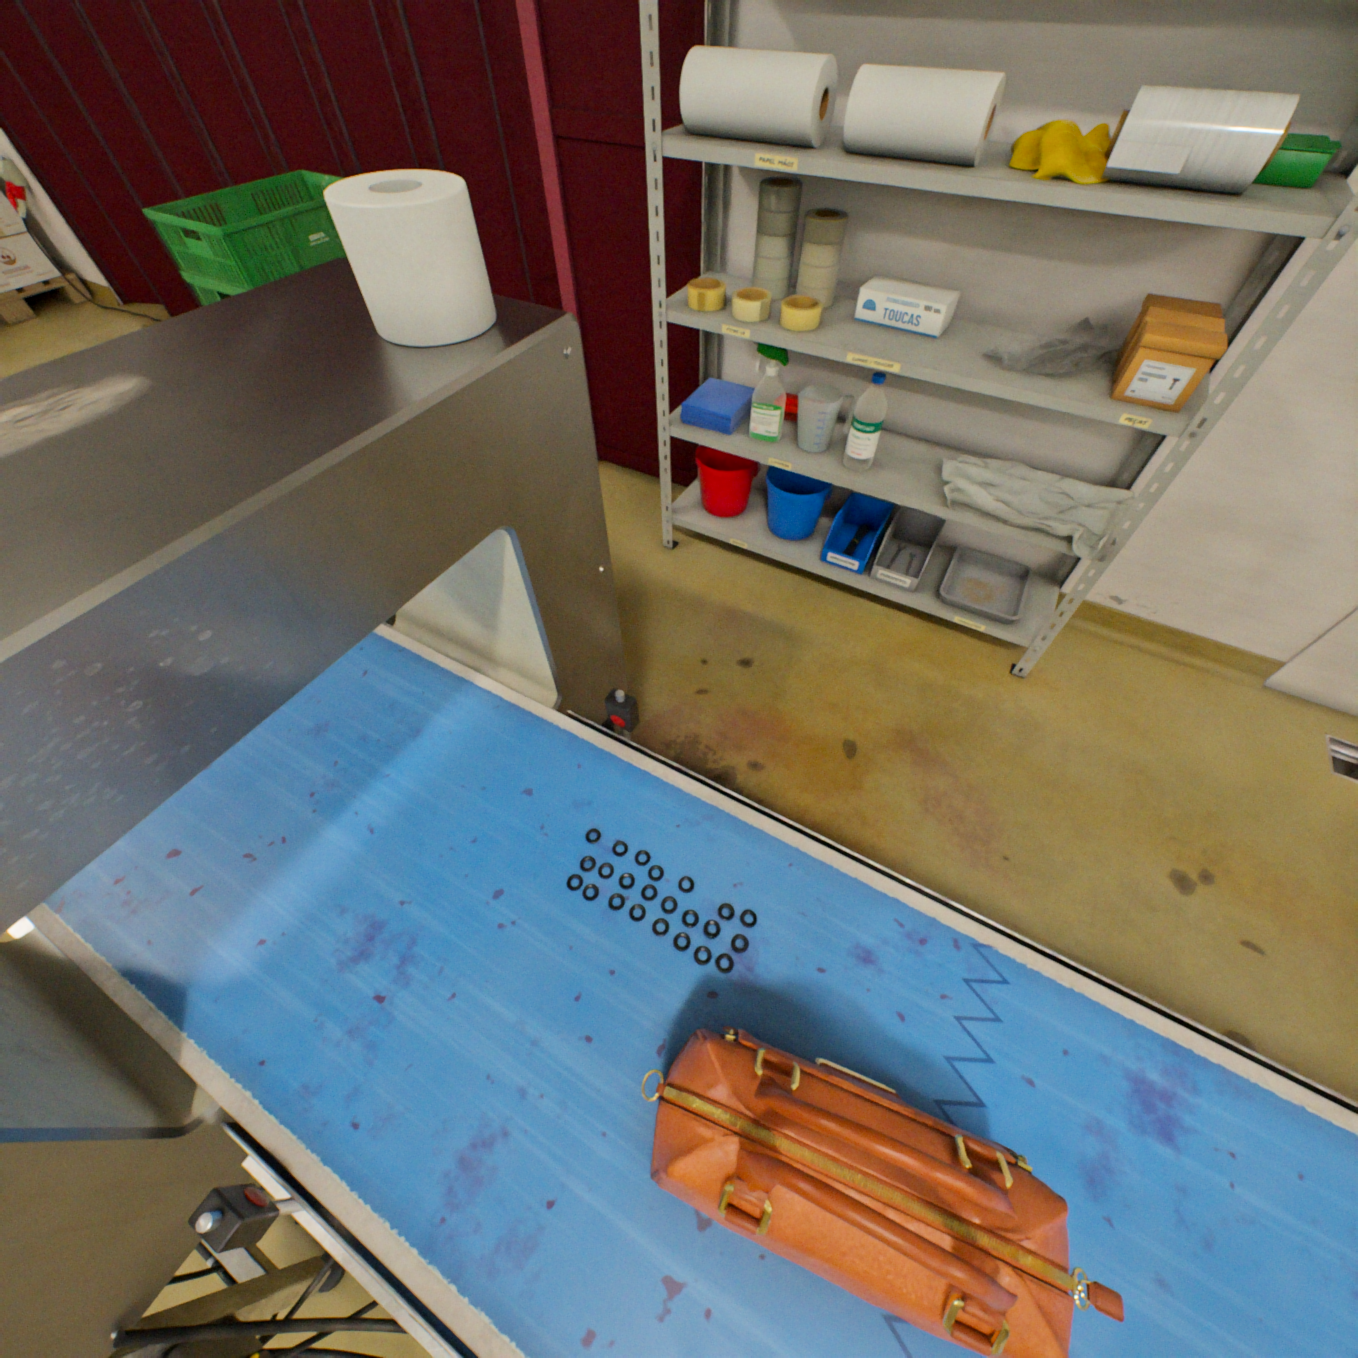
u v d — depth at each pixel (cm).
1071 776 160.1
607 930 65.1
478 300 54.0
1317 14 99.0
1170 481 126.2
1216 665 182.2
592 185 177.8
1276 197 98.0
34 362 316.6
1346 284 117.4
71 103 277.8
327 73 196.1
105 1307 55.5
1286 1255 49.1
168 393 48.4
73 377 50.2
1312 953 132.3
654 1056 57.7
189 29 216.4
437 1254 49.1
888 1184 39.1
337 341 54.7
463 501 55.5
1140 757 163.8
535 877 68.7
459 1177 52.2
